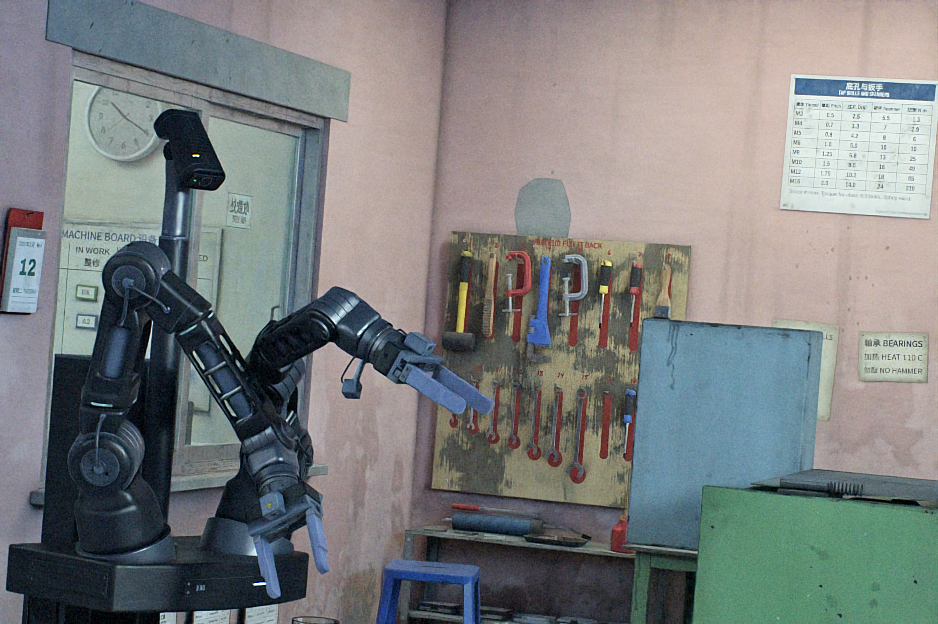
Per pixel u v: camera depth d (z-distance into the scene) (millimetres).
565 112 7138
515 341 7135
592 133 7107
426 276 7263
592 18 7117
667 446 3798
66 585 3587
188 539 3940
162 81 5473
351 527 6798
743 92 6950
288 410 3790
